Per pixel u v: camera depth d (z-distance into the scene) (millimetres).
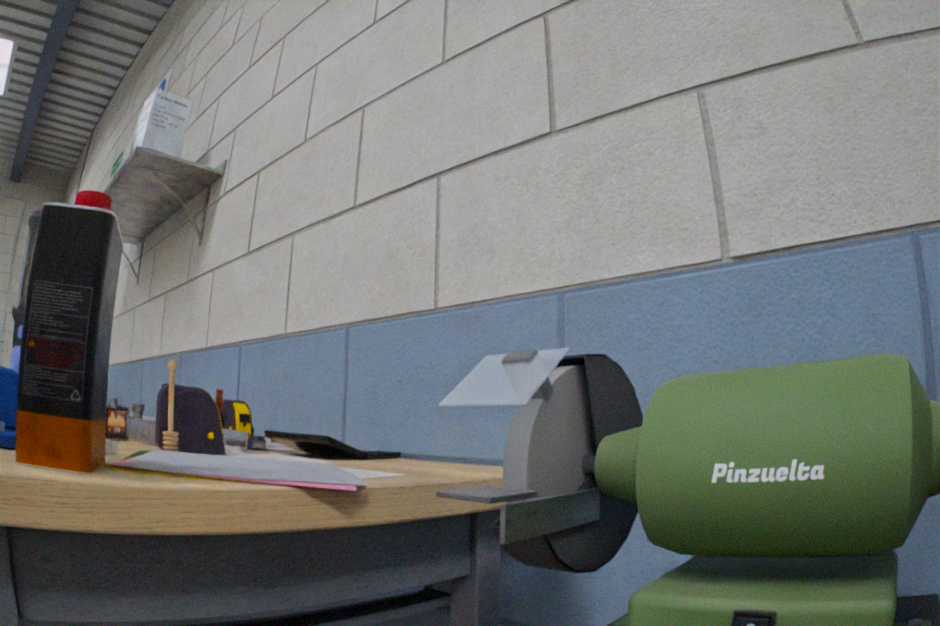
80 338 343
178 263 1787
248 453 759
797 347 520
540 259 771
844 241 499
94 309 353
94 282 355
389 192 1026
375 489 488
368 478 536
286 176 1317
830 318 498
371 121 1106
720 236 603
